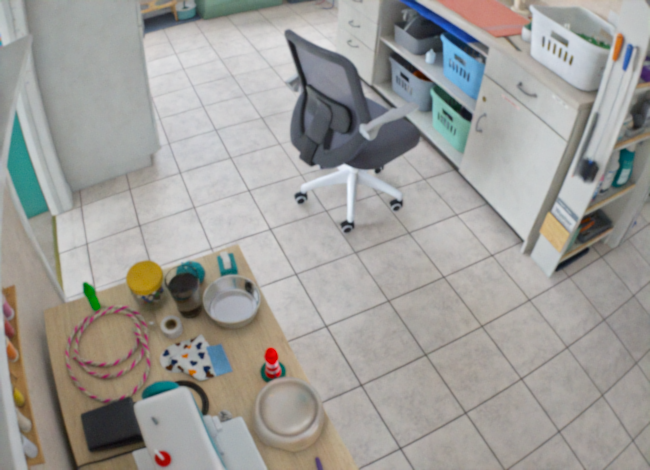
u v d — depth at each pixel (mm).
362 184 2486
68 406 964
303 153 2146
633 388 1827
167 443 671
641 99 1871
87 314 1148
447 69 2544
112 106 2312
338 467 938
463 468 1630
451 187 2680
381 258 2313
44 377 1012
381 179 2692
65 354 1051
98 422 916
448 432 1736
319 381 1873
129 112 2392
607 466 1574
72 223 2365
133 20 2044
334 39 3878
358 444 1699
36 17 1710
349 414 1782
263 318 1183
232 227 2402
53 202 2343
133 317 1145
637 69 1413
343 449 967
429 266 2293
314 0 4508
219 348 1114
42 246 2243
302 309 2100
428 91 2832
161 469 638
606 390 1835
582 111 1745
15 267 1070
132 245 2289
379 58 3039
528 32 2001
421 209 2549
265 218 2453
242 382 1063
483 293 2196
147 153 2625
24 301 1069
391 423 1761
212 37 3868
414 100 2936
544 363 1947
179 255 2264
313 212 2496
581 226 2128
